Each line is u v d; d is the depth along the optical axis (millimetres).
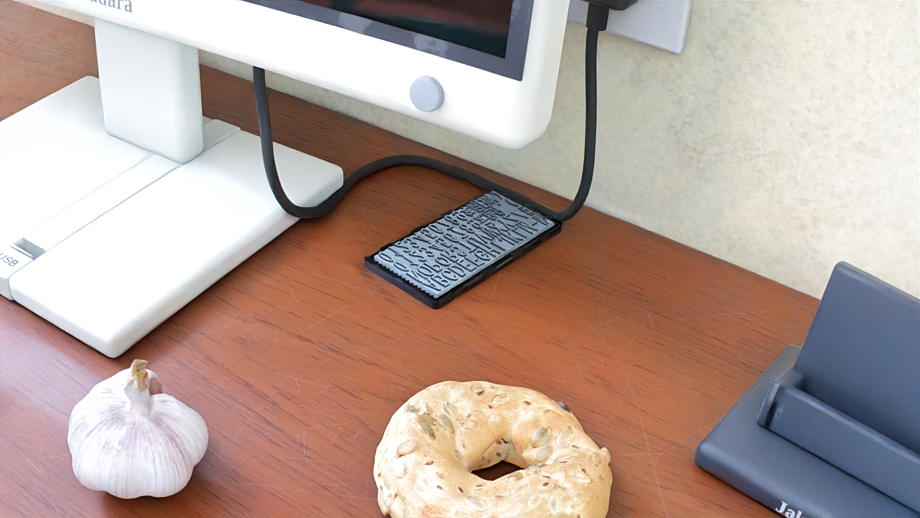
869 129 474
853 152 485
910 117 459
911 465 382
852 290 404
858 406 412
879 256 504
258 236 518
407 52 416
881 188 486
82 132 586
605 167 575
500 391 418
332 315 492
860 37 454
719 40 498
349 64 434
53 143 574
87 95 625
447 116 420
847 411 416
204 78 690
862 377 408
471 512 365
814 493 394
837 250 517
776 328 506
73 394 434
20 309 478
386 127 652
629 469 423
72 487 391
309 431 429
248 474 406
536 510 364
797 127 497
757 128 510
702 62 510
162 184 544
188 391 442
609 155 570
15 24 763
